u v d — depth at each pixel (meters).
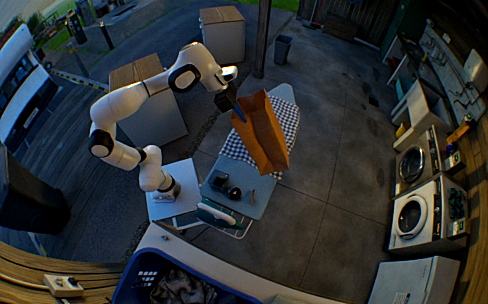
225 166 1.118
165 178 0.963
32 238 1.405
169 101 1.739
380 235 1.697
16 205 0.811
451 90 1.554
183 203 1.152
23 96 2.015
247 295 0.559
